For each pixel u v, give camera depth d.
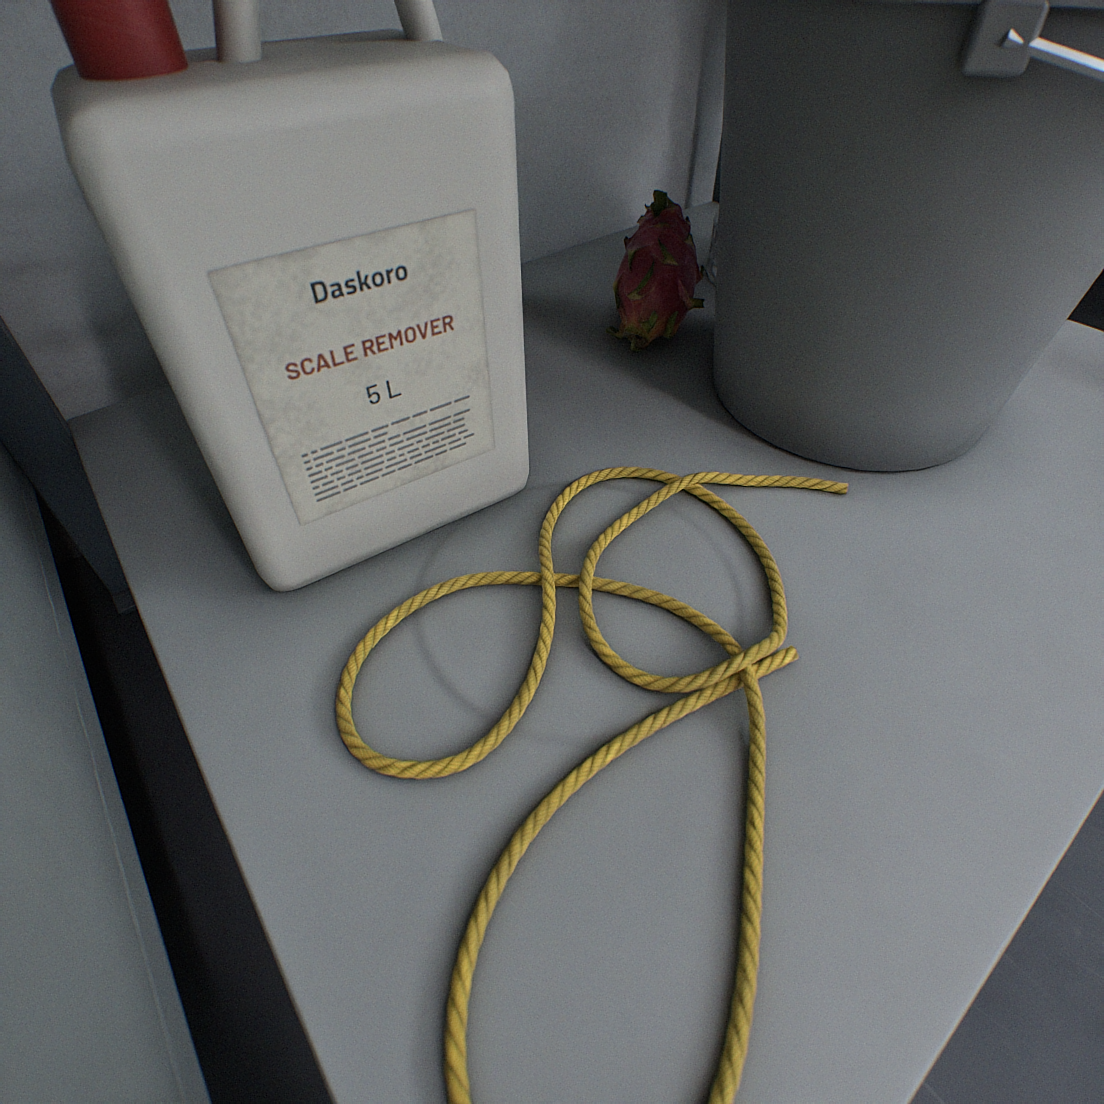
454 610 0.359
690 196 0.887
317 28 0.515
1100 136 0.275
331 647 0.342
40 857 0.203
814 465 0.444
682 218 0.547
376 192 0.262
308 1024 0.225
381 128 0.250
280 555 0.340
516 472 0.402
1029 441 0.459
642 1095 0.210
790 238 0.359
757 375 0.434
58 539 0.588
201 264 0.243
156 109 0.214
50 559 0.418
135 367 0.561
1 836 0.187
